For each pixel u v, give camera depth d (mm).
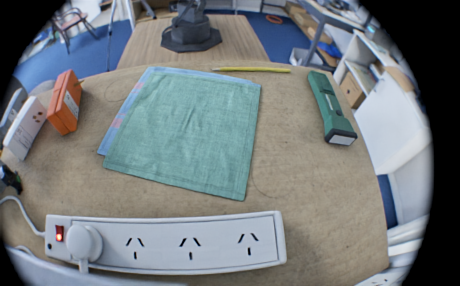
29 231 210
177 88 317
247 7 2177
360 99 1243
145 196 247
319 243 224
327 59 1450
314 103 320
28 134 261
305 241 226
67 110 256
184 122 288
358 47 1024
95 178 254
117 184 252
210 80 326
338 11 954
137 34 621
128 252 186
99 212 235
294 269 212
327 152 279
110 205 240
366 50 1023
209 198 248
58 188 245
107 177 255
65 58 1811
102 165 262
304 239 227
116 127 286
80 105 312
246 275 210
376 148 988
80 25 2070
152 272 179
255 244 194
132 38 608
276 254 189
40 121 286
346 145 286
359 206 243
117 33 1950
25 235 206
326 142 287
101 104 310
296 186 256
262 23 2043
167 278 207
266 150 277
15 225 209
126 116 293
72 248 156
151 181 255
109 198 243
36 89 856
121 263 180
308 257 217
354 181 260
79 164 262
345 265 209
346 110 321
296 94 326
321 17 960
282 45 1809
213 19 669
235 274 211
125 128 283
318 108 316
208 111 297
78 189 246
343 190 254
